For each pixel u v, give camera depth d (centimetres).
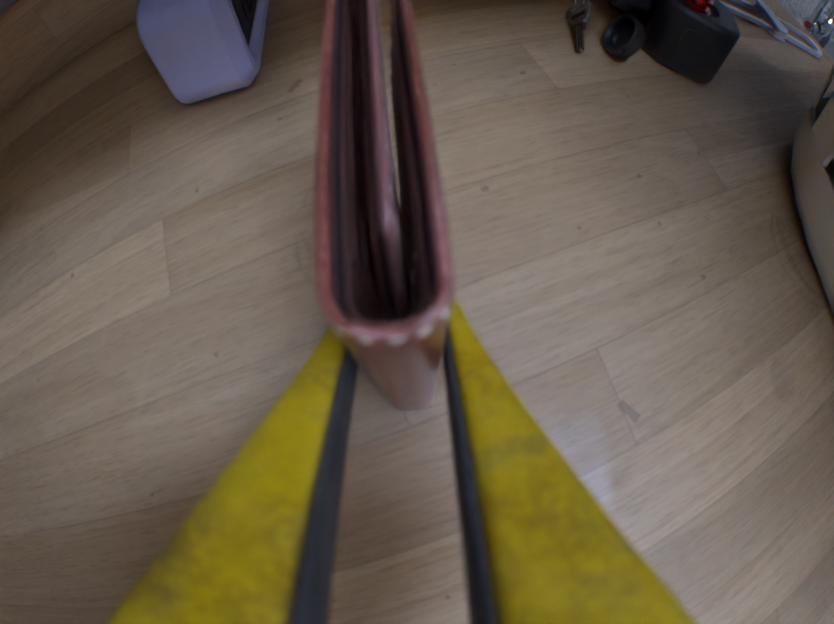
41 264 17.4
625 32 19.7
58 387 15.3
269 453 5.7
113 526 13.6
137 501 14.0
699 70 19.2
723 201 17.7
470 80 19.8
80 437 14.7
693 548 13.0
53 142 20.2
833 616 10.4
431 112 19.1
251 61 17.9
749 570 12.4
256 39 19.4
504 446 5.8
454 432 6.8
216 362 15.7
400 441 14.8
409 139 6.2
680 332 15.8
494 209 17.4
